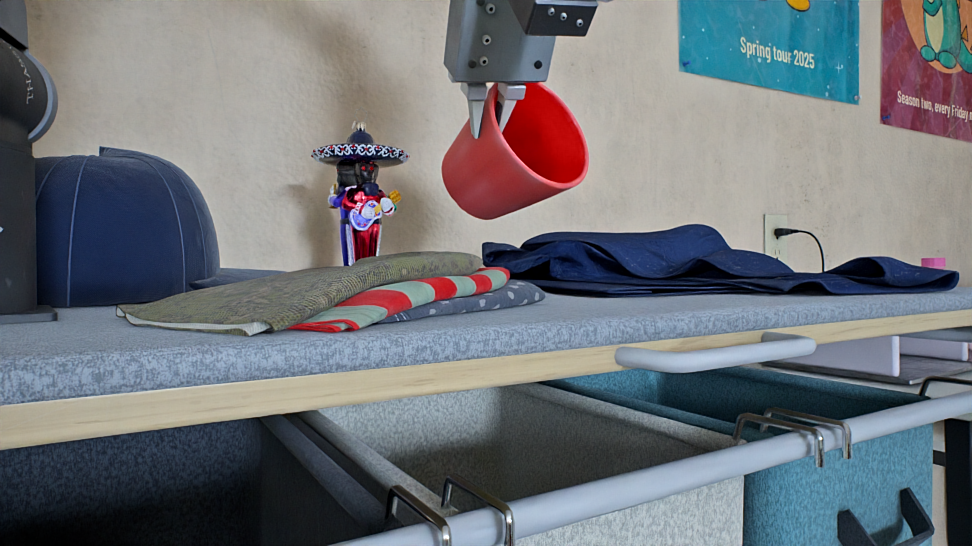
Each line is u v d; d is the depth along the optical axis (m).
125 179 0.446
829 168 1.294
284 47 0.723
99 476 0.556
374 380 0.245
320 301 0.258
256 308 0.259
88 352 0.199
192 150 0.673
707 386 0.829
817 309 0.398
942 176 1.542
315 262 0.741
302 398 0.230
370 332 0.249
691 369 0.287
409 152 0.804
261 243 0.709
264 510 0.596
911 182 1.466
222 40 0.689
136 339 0.229
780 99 1.209
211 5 0.683
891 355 0.725
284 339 0.231
